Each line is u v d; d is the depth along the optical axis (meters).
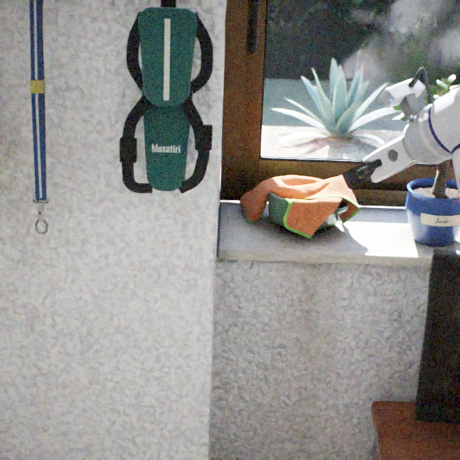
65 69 1.859
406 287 2.250
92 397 2.076
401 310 2.269
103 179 1.927
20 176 1.926
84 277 1.991
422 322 2.278
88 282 1.995
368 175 2.148
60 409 2.086
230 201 2.486
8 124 1.894
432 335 2.068
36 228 1.905
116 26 1.833
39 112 1.814
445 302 2.043
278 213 2.267
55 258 1.979
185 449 2.114
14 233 1.963
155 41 1.772
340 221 2.350
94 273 1.988
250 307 2.271
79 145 1.906
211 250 1.971
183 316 2.017
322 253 2.202
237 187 2.417
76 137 1.901
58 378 2.063
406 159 2.067
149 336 2.032
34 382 2.066
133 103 1.879
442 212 2.201
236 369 2.320
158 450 2.115
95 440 2.109
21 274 1.990
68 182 1.929
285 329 2.286
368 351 2.303
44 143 1.840
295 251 2.204
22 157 1.914
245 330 2.288
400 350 2.301
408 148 2.065
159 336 2.032
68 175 1.925
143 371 2.056
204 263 1.979
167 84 1.795
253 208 2.313
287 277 2.246
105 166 1.919
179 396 2.074
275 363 2.314
